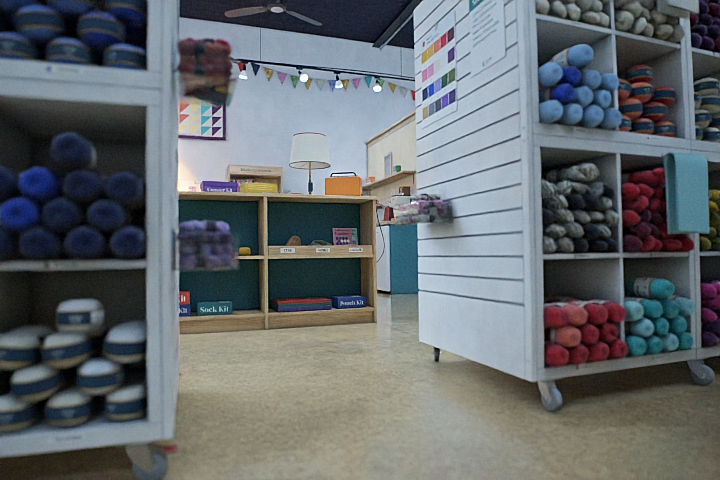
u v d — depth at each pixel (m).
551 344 1.514
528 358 1.495
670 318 1.685
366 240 3.669
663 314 1.666
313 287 3.665
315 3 7.054
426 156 2.137
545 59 1.858
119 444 1.015
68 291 1.325
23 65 0.970
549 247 1.498
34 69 0.976
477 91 1.754
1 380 1.071
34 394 0.970
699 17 1.798
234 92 7.623
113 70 1.027
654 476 1.039
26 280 1.254
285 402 1.636
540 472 1.079
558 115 1.497
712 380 1.710
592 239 1.568
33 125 1.183
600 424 1.372
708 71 1.970
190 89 1.260
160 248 1.053
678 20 1.751
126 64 1.053
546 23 1.560
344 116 8.230
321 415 1.499
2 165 1.089
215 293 3.425
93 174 0.990
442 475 1.077
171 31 1.074
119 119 1.152
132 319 1.379
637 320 1.632
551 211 1.582
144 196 1.057
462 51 1.847
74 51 1.015
